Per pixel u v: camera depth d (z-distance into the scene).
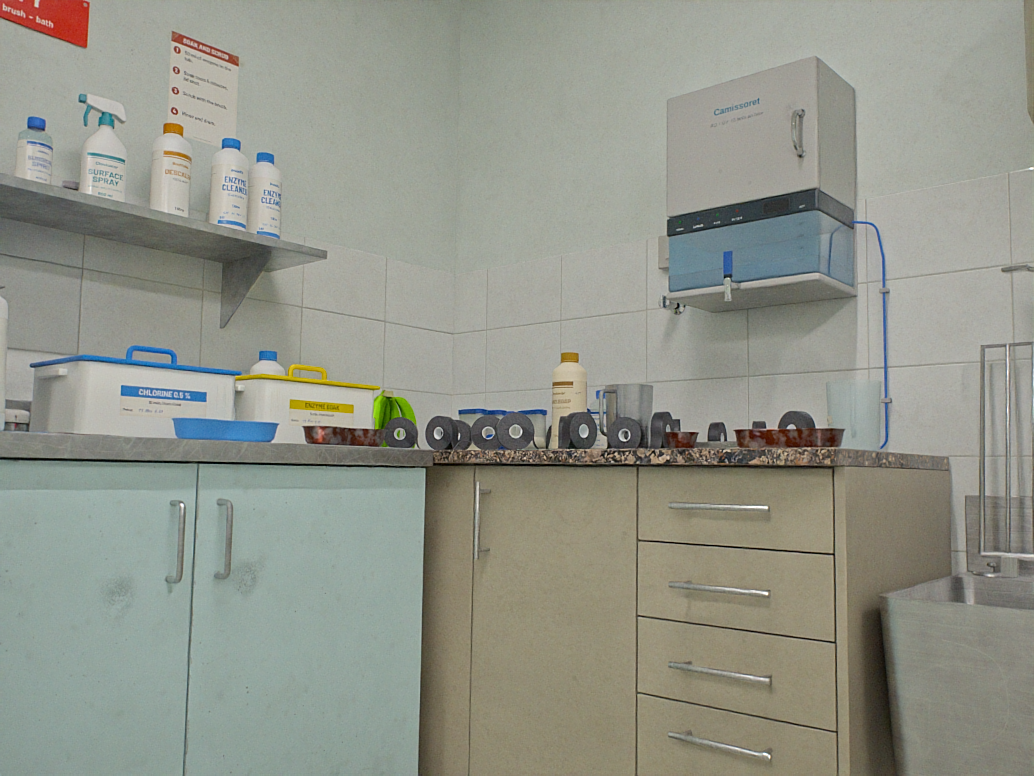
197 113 2.315
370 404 2.074
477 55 3.008
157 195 2.077
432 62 2.962
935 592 1.696
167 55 2.260
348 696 1.828
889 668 1.474
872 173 2.111
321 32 2.626
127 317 2.147
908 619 1.447
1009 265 1.902
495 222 2.895
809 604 1.525
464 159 3.010
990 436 1.900
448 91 3.013
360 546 1.869
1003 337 1.898
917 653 1.437
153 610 1.530
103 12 2.142
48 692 1.398
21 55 1.999
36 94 2.019
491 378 2.846
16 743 1.361
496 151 2.916
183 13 2.298
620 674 1.760
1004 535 1.856
